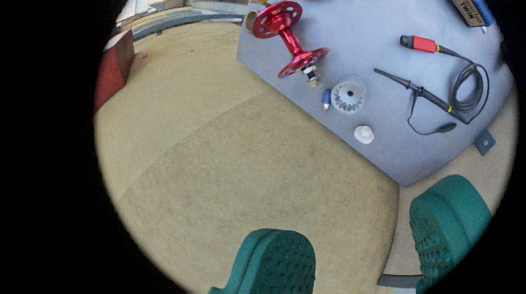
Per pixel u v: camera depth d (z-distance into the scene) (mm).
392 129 161
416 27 78
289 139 195
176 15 790
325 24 135
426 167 147
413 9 66
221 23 510
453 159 104
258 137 173
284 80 217
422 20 67
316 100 206
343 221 129
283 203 124
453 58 62
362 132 168
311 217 122
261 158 153
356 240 108
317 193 150
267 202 117
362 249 96
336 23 128
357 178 194
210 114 156
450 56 64
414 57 99
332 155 209
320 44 154
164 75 137
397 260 58
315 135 224
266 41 191
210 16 429
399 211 159
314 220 120
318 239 101
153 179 50
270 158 159
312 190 151
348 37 131
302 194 142
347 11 112
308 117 250
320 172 176
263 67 225
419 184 162
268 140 177
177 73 161
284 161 165
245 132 168
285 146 183
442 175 116
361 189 180
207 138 132
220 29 423
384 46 115
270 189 130
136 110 64
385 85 139
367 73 144
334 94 137
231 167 126
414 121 135
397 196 195
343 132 210
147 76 103
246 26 175
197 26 374
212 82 197
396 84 130
